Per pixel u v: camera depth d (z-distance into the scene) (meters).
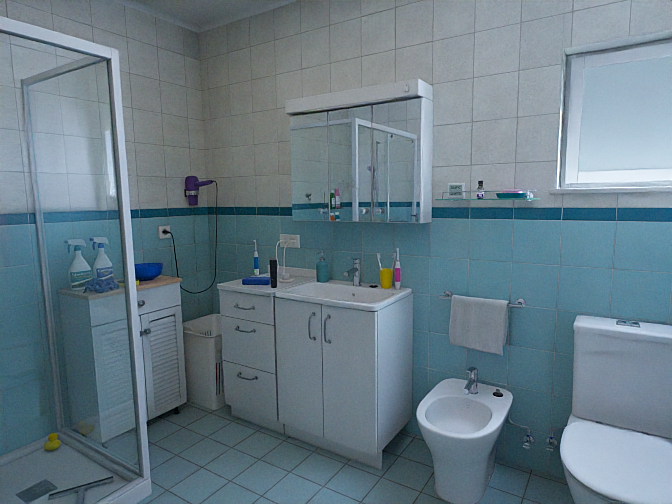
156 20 2.715
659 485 1.316
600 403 1.753
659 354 1.623
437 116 2.156
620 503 1.291
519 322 2.060
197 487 2.013
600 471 1.385
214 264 3.171
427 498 1.919
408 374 2.345
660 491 1.291
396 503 1.891
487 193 2.070
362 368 2.048
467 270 2.166
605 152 1.870
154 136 2.750
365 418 2.072
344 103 2.215
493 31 1.972
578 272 1.901
